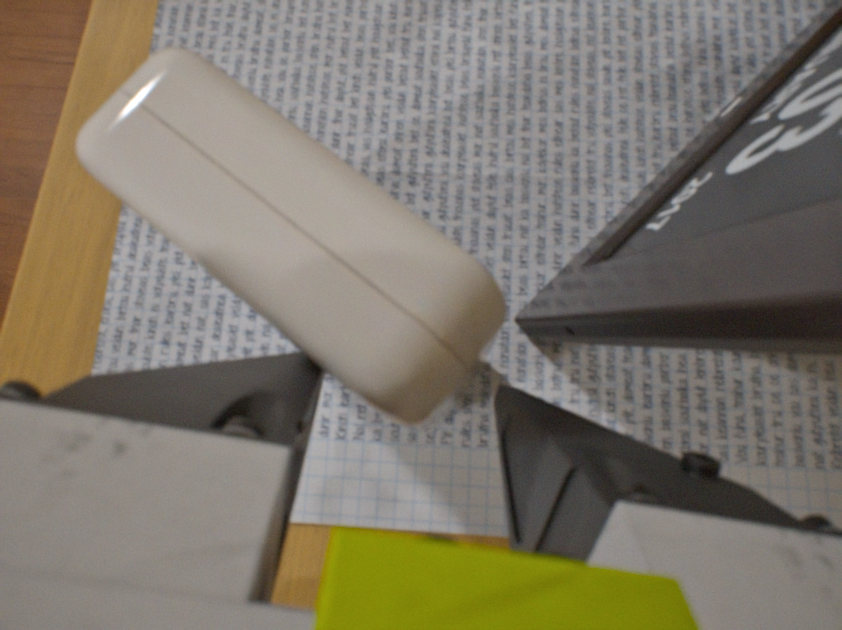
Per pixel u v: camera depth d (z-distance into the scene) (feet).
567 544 0.279
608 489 0.260
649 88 0.605
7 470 0.184
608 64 0.614
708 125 0.575
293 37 0.640
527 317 0.503
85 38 0.658
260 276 0.297
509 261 0.572
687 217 0.409
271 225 0.302
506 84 0.615
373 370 0.284
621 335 0.356
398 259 0.295
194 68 0.327
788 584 0.214
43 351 0.578
